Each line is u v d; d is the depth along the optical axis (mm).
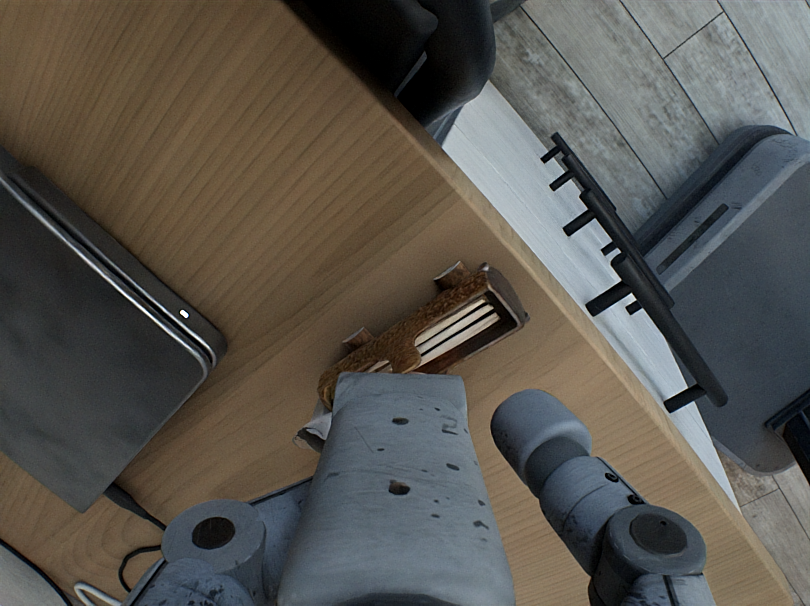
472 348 175
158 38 158
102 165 188
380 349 182
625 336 334
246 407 244
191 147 178
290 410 239
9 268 196
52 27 161
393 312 199
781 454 790
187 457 276
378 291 196
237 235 194
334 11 160
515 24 753
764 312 665
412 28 120
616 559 90
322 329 210
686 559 86
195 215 192
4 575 428
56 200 190
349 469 51
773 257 622
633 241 510
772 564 260
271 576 91
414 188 172
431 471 50
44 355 221
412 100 189
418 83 172
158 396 218
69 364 220
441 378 81
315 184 177
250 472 271
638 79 760
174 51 160
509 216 263
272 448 256
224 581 82
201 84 165
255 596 90
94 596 439
